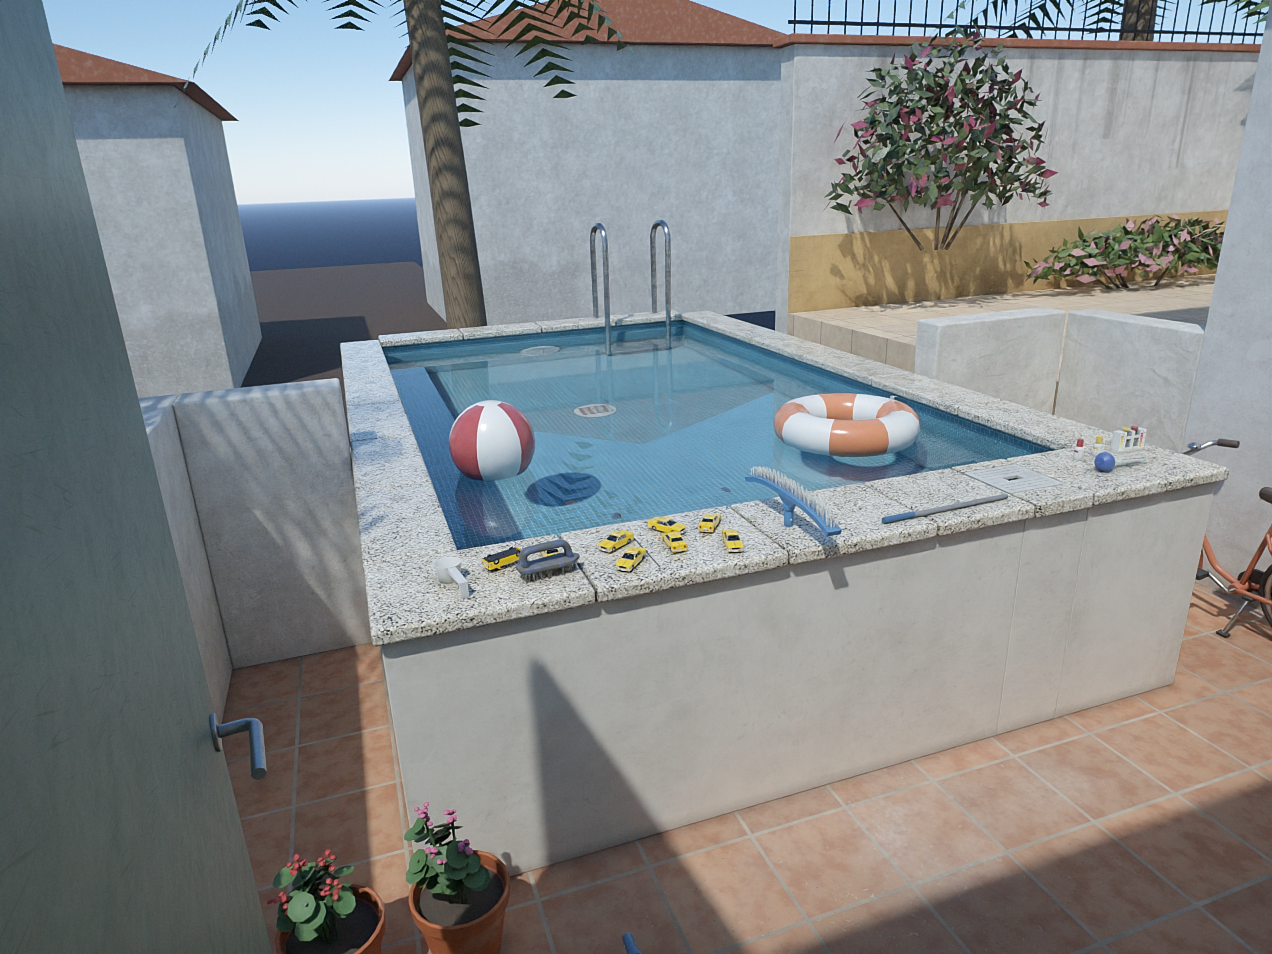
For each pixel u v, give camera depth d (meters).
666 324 5.863
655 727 2.182
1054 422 3.120
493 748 2.035
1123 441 2.743
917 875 2.133
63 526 0.553
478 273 7.255
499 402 3.046
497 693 1.991
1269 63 3.013
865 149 6.013
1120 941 1.931
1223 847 2.185
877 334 5.517
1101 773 2.468
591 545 2.203
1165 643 2.794
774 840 2.263
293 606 3.187
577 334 5.812
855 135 6.018
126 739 0.615
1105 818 2.297
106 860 0.503
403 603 1.929
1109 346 3.815
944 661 2.467
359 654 3.252
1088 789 2.406
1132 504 2.529
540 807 2.138
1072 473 2.593
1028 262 7.140
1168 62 7.004
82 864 0.456
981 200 6.809
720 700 2.228
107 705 0.578
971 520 2.297
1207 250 7.384
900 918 2.012
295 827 2.373
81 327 0.746
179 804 0.775
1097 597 2.607
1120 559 2.588
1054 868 2.139
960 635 2.456
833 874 2.146
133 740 0.637
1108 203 7.249
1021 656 2.574
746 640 2.194
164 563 0.972
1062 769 2.490
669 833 2.301
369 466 2.906
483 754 2.031
